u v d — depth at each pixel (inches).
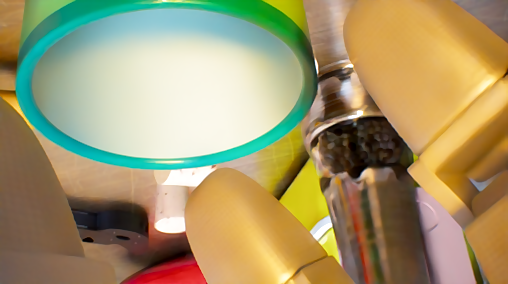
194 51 10.98
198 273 23.03
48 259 2.77
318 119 15.44
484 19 15.01
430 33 5.06
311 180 18.50
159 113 10.50
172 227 19.25
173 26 11.22
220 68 10.72
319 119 15.41
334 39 15.13
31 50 7.79
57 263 2.78
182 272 23.22
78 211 20.78
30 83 8.35
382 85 5.28
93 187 19.76
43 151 3.40
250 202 6.25
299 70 8.95
